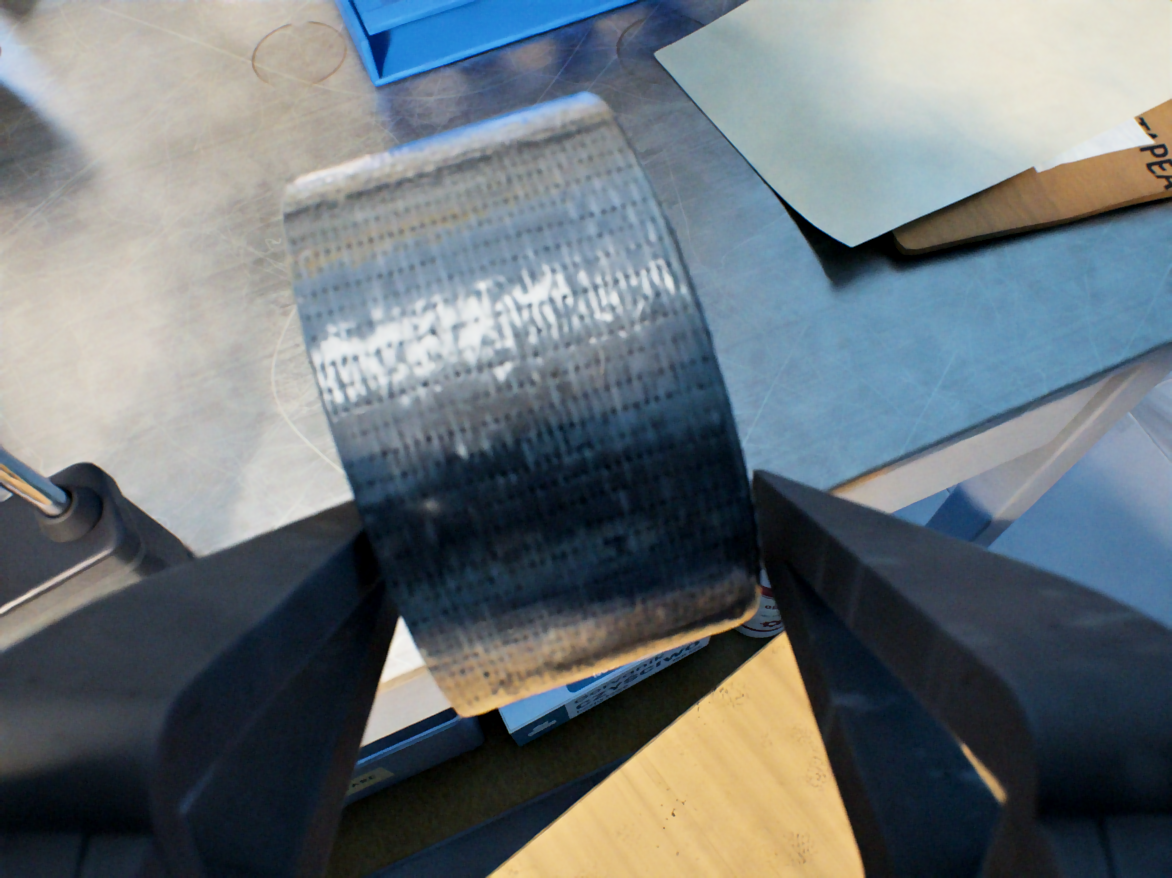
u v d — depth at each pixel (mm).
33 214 392
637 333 113
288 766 108
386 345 112
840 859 437
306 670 117
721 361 344
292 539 111
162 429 341
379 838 918
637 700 969
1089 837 69
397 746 814
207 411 343
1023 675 73
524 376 112
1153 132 378
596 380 113
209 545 318
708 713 470
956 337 344
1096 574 1212
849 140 381
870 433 327
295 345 355
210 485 329
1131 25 406
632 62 418
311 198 126
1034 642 79
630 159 121
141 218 388
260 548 107
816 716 120
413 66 418
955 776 106
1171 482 1267
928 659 86
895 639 93
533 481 113
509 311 113
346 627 122
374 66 407
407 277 115
